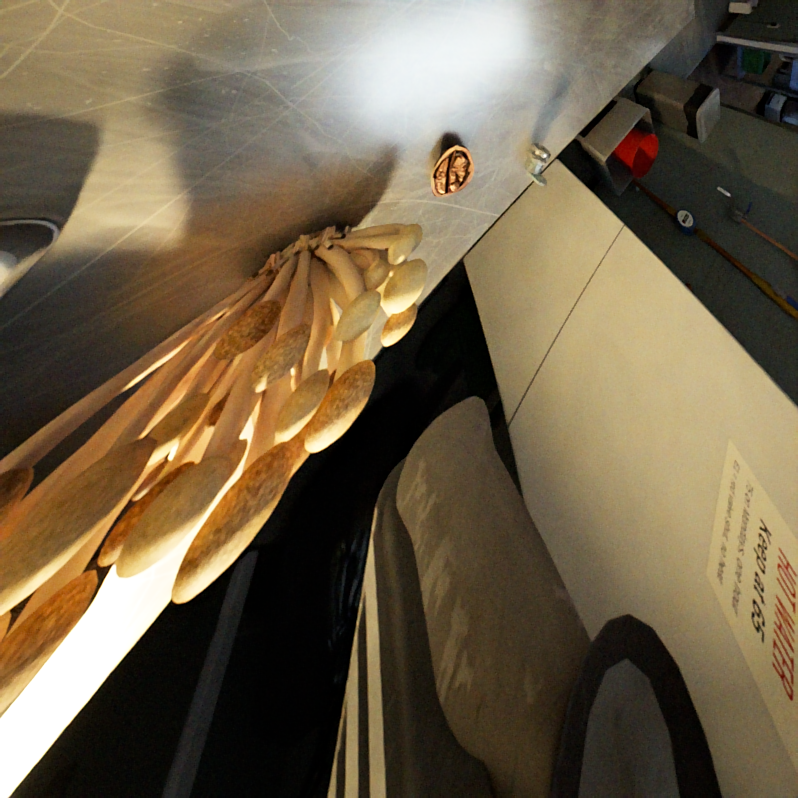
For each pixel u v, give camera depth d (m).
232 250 0.149
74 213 0.123
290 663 0.889
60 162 0.119
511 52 0.229
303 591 0.922
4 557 0.092
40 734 0.163
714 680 0.573
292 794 0.963
